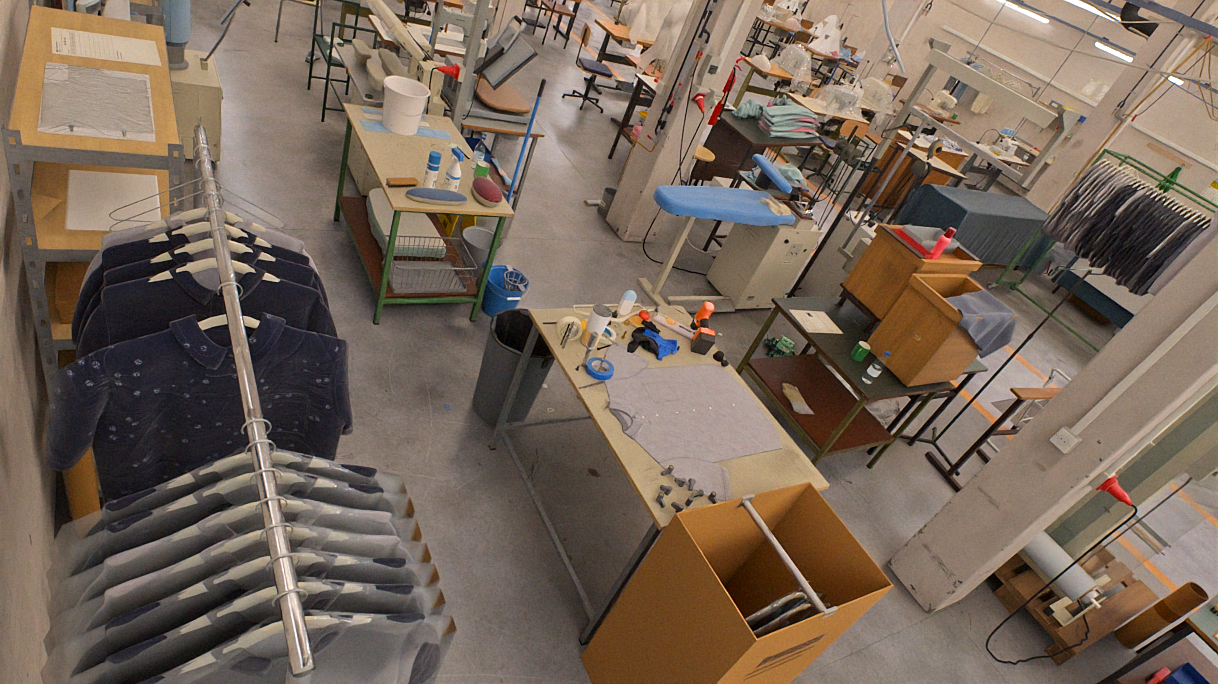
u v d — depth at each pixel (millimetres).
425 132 4344
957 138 4729
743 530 2709
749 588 2981
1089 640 3828
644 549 2529
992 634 3623
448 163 4124
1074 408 3109
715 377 3188
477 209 3815
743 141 7232
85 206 2125
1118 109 8238
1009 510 3372
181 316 1539
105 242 1551
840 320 4359
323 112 5726
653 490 2504
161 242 1552
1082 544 3911
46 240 1960
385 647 1140
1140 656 3372
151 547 1042
